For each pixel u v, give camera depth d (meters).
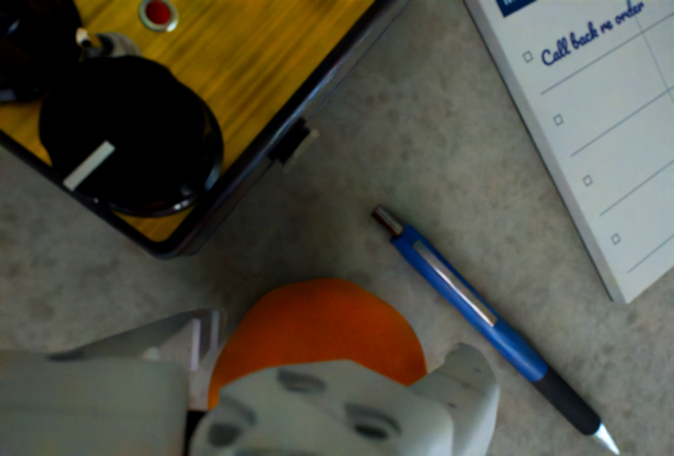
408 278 0.140
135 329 0.087
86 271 0.114
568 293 0.157
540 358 0.143
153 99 0.065
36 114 0.076
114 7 0.080
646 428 0.166
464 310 0.136
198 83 0.084
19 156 0.076
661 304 0.169
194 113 0.066
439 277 0.132
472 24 0.148
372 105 0.137
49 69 0.073
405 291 0.139
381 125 0.138
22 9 0.061
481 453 0.072
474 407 0.069
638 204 0.157
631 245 0.156
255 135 0.087
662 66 0.162
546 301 0.154
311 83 0.090
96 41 0.069
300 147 0.098
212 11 0.085
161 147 0.065
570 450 0.156
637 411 0.165
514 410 0.150
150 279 0.118
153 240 0.081
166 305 0.119
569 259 0.157
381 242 0.137
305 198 0.131
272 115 0.088
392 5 0.098
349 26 0.093
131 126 0.064
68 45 0.074
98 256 0.115
